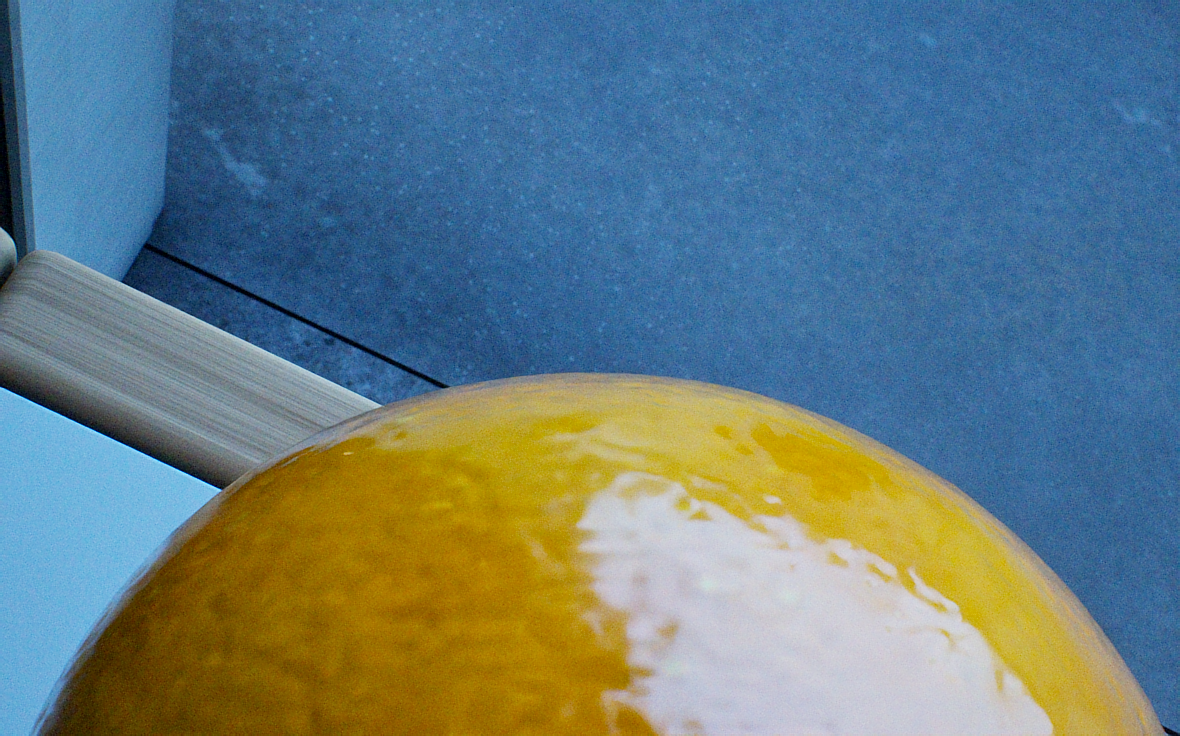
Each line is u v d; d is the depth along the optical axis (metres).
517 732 0.090
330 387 0.233
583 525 0.099
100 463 0.222
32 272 0.230
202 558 0.107
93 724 0.103
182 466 0.226
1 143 0.831
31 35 0.764
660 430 0.108
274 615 0.099
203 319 1.162
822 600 0.097
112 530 0.219
